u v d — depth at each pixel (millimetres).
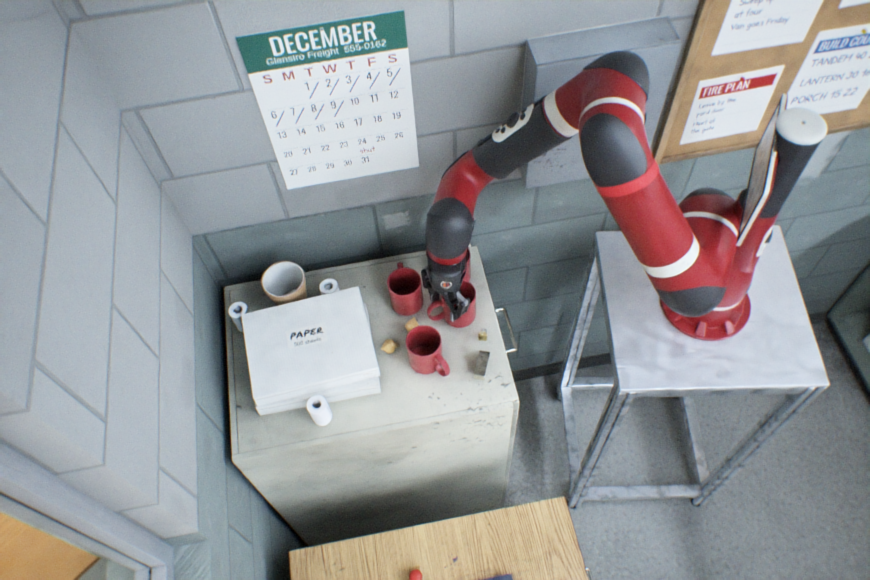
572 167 1630
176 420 1355
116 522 1181
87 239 1101
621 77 1187
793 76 1615
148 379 1248
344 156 1581
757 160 1408
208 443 1533
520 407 2752
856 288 2603
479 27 1360
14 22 992
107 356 1093
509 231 1944
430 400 1668
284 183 1624
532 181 1647
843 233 2294
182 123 1424
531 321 2412
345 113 1475
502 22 1359
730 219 1425
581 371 2816
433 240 1449
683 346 1699
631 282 1795
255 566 1729
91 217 1132
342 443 1647
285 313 1690
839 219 2214
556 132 1332
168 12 1217
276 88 1389
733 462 2123
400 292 1817
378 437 1656
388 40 1343
